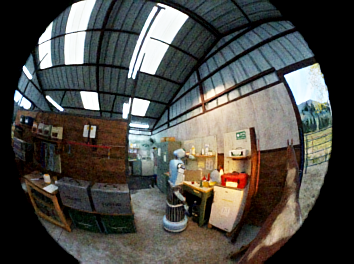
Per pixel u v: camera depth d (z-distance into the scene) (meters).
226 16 0.800
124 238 0.633
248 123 1.246
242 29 0.910
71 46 0.776
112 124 1.427
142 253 0.410
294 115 0.475
